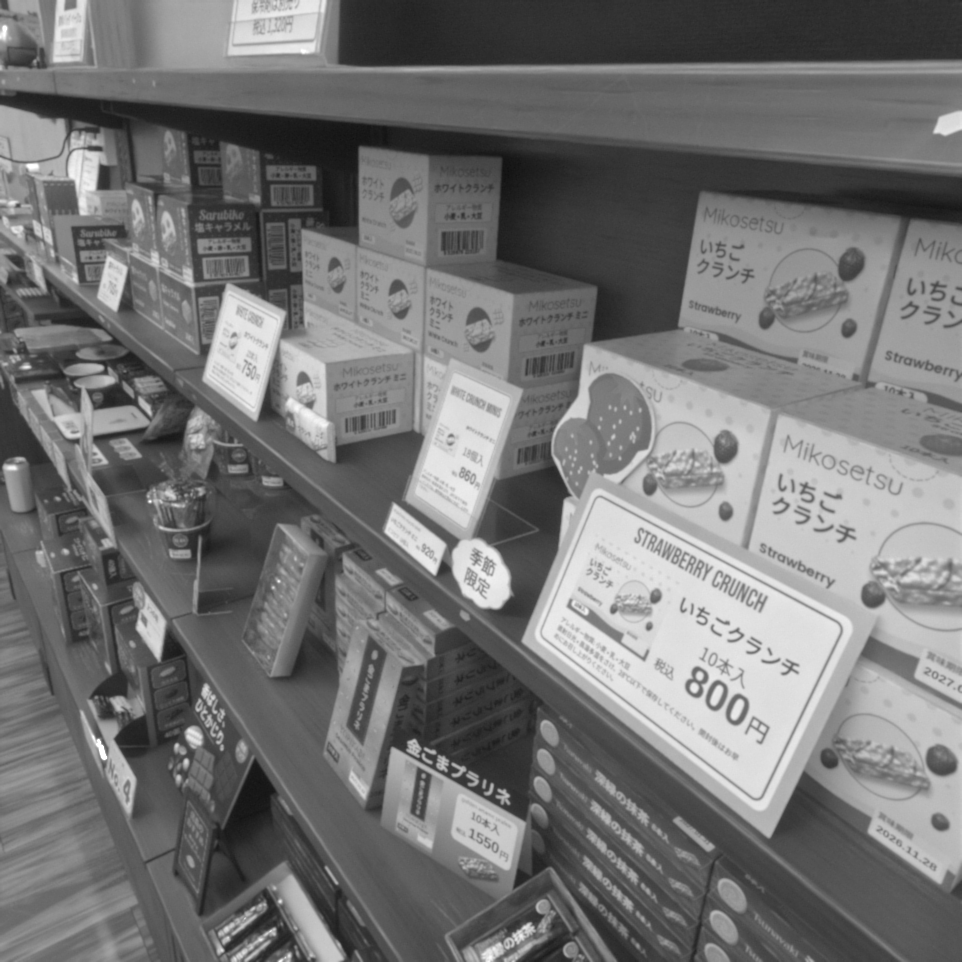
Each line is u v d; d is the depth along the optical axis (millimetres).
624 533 507
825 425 399
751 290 535
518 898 746
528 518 729
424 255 831
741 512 448
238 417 919
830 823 425
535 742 806
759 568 439
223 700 1047
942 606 368
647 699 477
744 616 441
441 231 830
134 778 1387
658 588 483
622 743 480
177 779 1482
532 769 820
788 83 220
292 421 856
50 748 2168
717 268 552
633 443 500
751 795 423
